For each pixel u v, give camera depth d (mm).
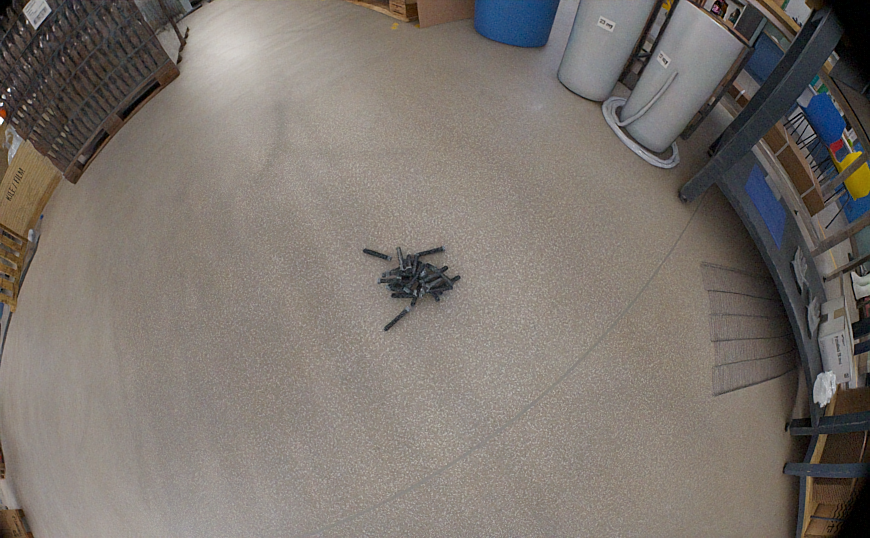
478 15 820
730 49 219
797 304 288
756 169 439
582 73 658
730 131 497
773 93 159
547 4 650
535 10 680
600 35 505
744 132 293
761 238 362
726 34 196
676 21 299
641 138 647
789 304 301
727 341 455
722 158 393
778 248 345
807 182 324
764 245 358
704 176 475
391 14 981
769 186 413
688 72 367
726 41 211
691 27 267
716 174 434
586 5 461
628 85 775
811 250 373
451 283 513
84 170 917
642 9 358
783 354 392
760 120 232
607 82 643
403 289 518
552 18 731
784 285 313
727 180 418
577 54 618
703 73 333
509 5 688
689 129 703
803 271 303
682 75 388
